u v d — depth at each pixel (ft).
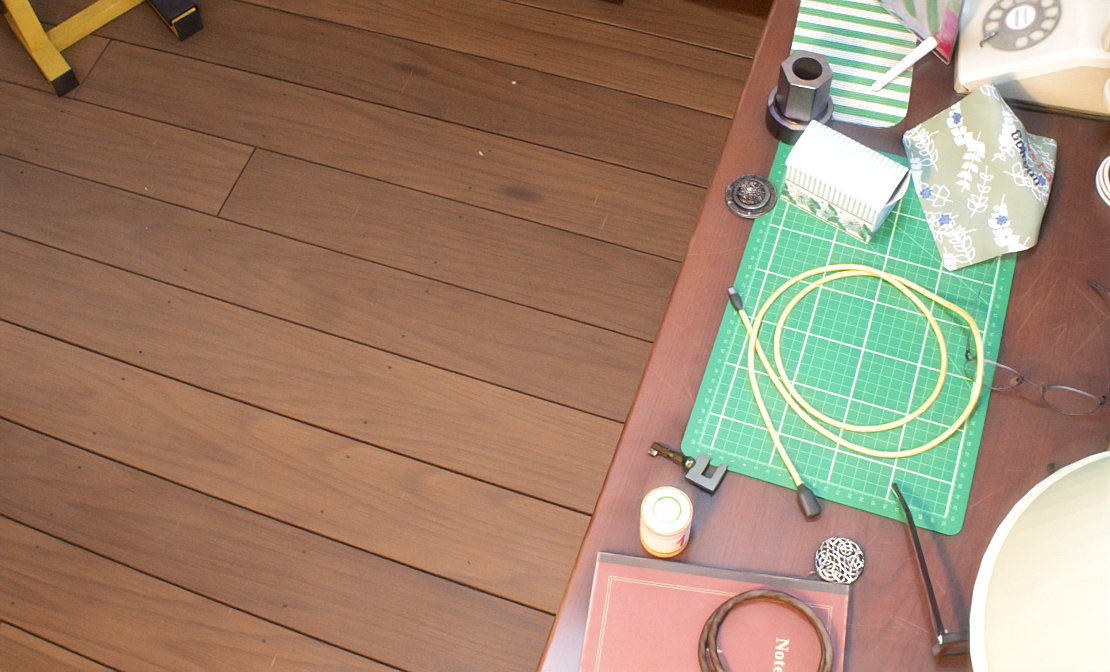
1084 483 2.146
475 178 7.000
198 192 7.034
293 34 7.591
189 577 5.922
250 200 6.990
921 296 3.659
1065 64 3.769
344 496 6.104
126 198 7.037
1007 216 3.680
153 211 6.984
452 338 6.511
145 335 6.589
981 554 3.278
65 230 6.947
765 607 3.196
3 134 7.317
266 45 7.557
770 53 4.142
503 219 6.859
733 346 3.602
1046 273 3.692
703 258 3.760
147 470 6.206
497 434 6.237
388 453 6.208
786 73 3.761
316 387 6.401
